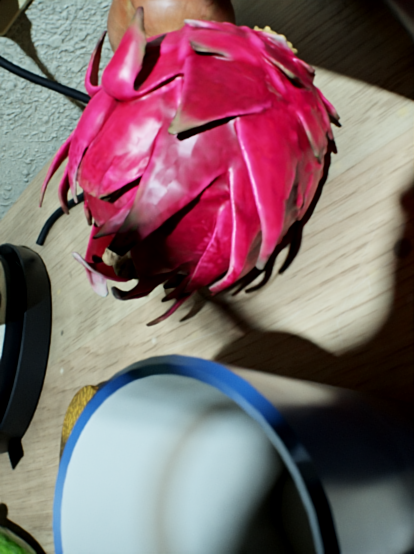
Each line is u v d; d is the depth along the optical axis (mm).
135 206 144
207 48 143
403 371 151
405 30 123
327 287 183
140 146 147
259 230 154
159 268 171
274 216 144
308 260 192
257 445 149
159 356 94
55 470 289
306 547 149
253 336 203
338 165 193
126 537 117
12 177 457
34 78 260
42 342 325
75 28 328
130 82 142
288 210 168
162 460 127
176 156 144
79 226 343
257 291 207
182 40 151
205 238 160
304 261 194
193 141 144
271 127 146
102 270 194
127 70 141
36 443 315
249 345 203
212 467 140
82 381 289
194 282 166
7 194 477
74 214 355
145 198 144
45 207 401
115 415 110
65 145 185
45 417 313
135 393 105
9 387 318
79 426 108
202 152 145
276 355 191
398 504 76
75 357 301
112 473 117
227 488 146
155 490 127
